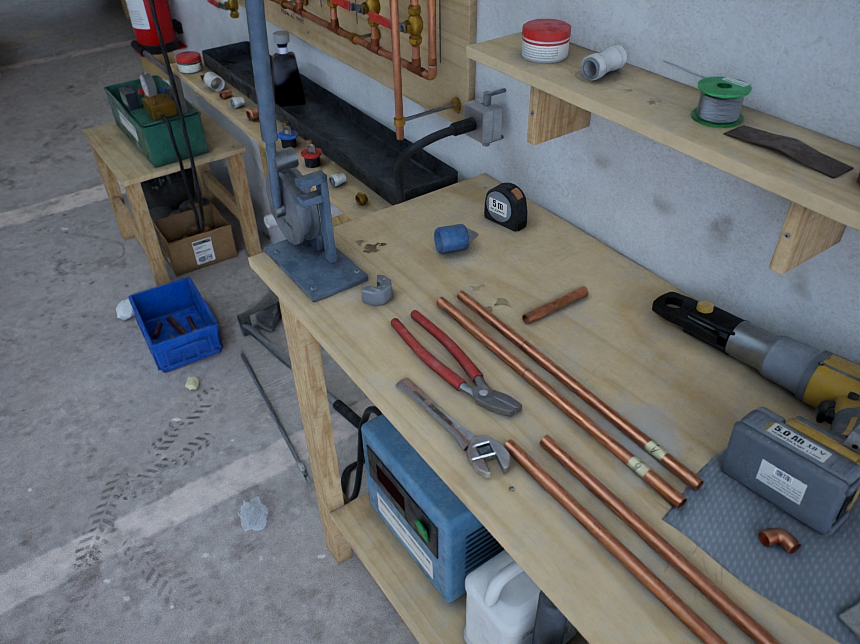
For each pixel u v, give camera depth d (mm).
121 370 2247
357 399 2129
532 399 927
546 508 795
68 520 1812
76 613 1616
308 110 1846
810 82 831
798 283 944
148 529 1787
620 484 818
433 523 1263
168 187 2935
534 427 889
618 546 739
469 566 1338
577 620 695
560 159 1237
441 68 1395
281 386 2178
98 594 1651
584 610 701
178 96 2132
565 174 1241
